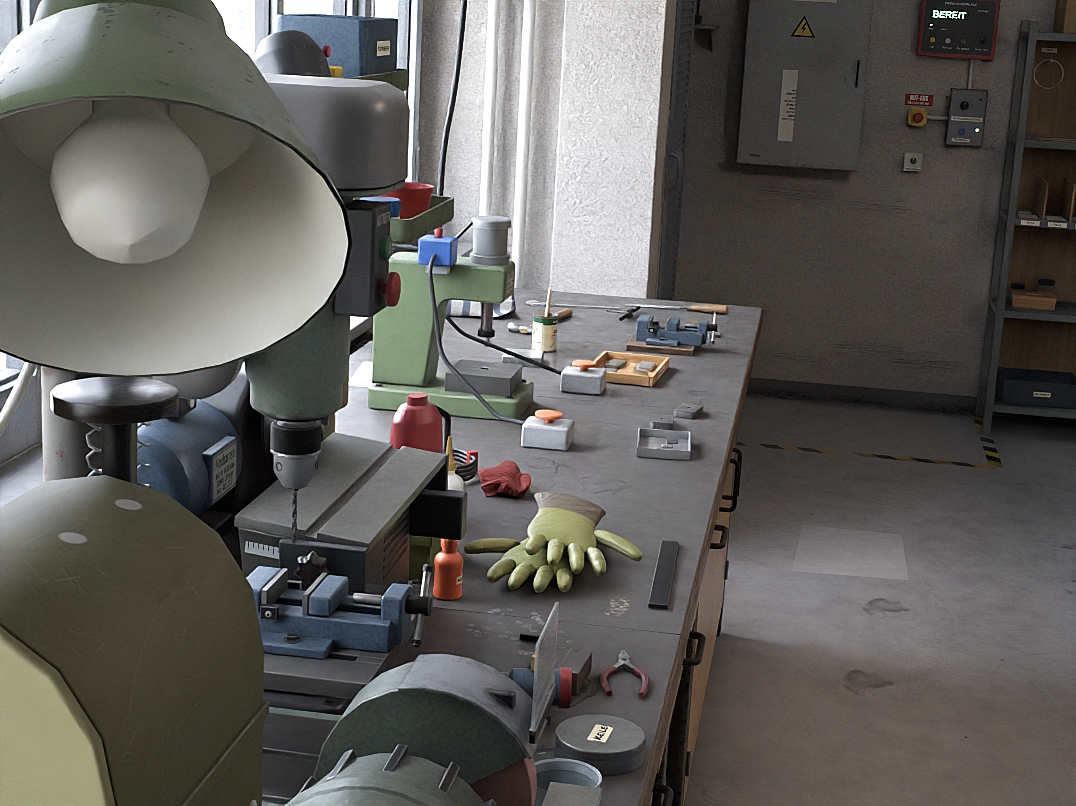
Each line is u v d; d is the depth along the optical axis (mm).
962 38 6653
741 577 4889
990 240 6868
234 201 656
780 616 4596
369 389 3049
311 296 632
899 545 5255
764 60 6708
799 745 3805
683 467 2784
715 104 6927
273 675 1469
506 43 4740
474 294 3006
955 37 6657
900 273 6957
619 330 3883
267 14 3543
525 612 2101
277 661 1493
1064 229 6793
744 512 5509
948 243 6898
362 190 1400
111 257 601
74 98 525
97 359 646
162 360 652
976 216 6856
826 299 7031
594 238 4753
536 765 1537
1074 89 6667
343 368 1493
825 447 6368
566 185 4732
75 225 587
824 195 6937
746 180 6976
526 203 4833
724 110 6927
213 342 653
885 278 6972
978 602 4787
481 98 4787
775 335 7101
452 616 2075
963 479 6034
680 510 2551
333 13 4095
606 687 1866
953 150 6812
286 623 1531
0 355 2590
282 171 635
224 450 1784
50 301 641
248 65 593
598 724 1733
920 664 4313
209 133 647
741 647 4361
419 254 2960
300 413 1477
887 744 3835
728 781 3612
